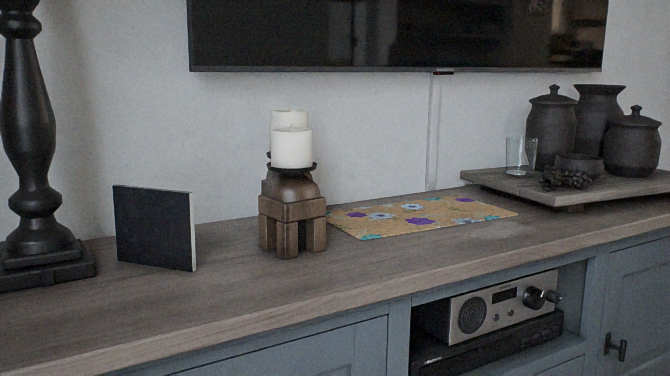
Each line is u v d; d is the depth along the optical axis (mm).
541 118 1452
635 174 1417
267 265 917
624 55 1858
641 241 1268
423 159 1477
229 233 1083
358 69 1245
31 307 753
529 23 1504
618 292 1256
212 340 719
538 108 1465
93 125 1037
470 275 955
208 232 1088
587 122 1536
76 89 1012
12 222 996
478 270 963
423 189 1496
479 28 1413
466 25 1388
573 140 1465
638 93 1940
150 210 887
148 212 889
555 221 1194
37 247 827
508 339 1133
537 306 1141
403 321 922
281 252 947
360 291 834
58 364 624
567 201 1224
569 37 1600
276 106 1226
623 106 1907
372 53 1257
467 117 1533
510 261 1004
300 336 818
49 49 978
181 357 717
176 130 1120
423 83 1431
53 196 844
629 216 1241
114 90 1046
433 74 1374
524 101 1642
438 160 1506
